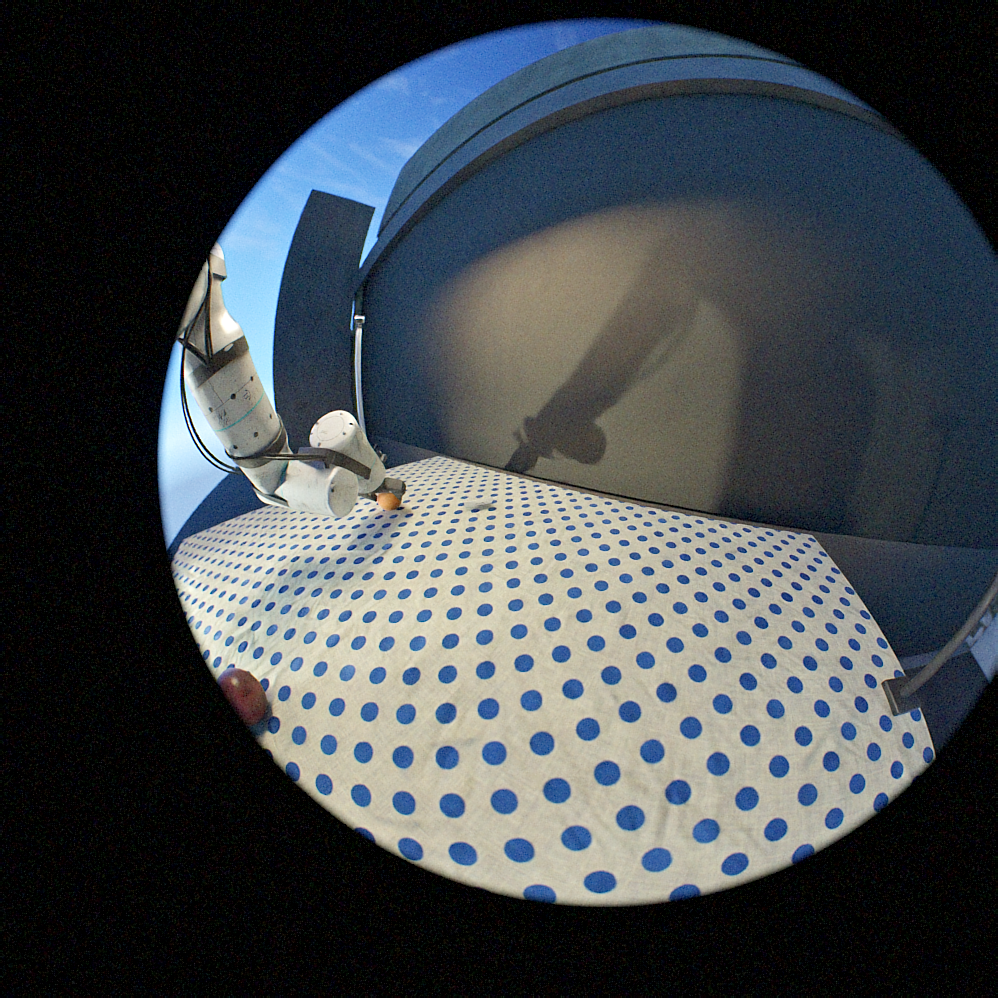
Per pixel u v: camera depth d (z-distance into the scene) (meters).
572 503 0.674
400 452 1.496
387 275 1.168
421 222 0.875
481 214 0.695
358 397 0.604
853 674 0.128
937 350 0.218
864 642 0.164
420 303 1.006
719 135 0.266
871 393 0.384
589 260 0.605
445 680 0.162
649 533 0.534
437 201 0.766
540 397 0.809
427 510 0.534
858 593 0.485
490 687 0.171
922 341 0.246
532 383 0.808
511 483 0.794
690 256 0.494
